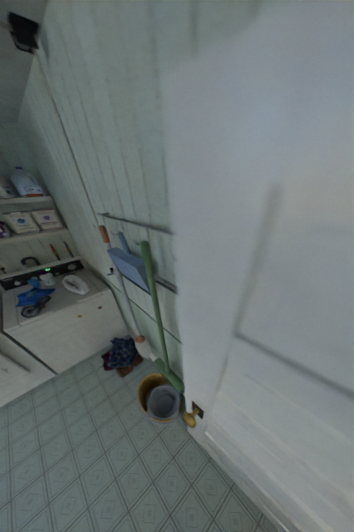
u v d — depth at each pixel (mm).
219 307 246
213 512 876
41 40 501
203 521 854
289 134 109
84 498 928
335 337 163
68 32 407
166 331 925
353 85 85
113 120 440
